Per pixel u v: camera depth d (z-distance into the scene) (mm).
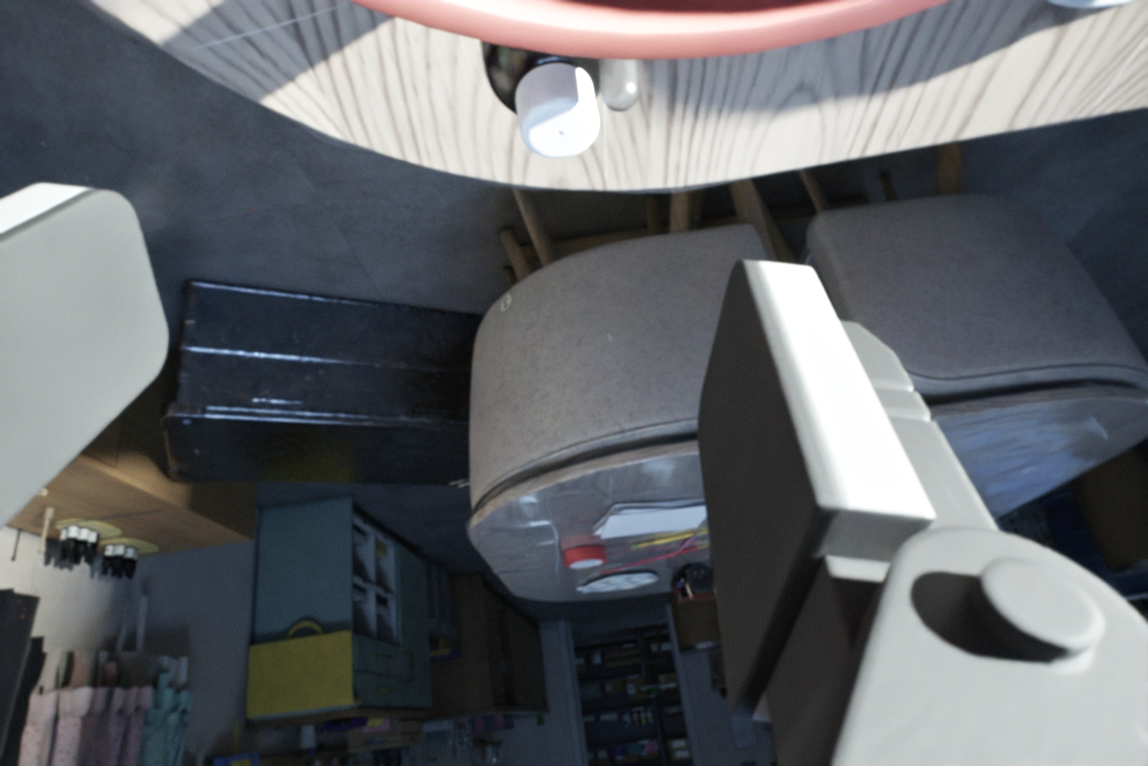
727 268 966
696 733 6833
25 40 1041
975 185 1646
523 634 6262
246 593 2868
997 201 1009
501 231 1581
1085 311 913
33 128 1182
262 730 2816
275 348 1601
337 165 1346
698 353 900
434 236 1573
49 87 1117
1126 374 893
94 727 1818
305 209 1443
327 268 1627
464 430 1705
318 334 1669
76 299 66
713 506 66
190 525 1924
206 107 1189
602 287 975
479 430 1049
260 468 1761
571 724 6970
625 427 870
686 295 947
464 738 5552
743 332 62
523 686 5791
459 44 309
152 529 1916
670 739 9755
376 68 315
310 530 3011
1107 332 906
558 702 7081
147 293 77
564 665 7211
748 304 62
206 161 1295
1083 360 864
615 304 954
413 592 3678
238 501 2072
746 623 50
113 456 1562
